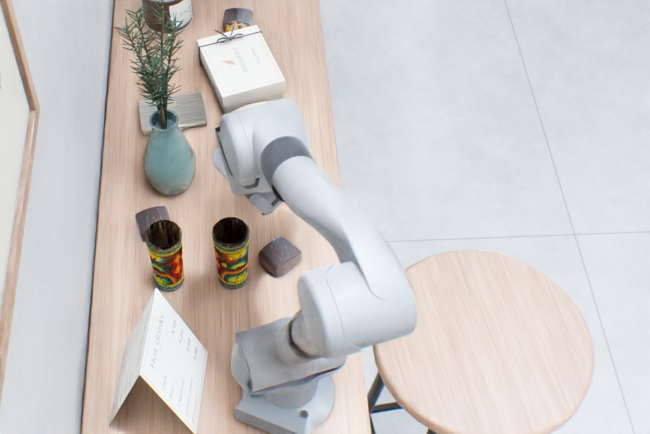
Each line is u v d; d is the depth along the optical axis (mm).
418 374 1498
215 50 1490
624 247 2442
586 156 2628
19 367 866
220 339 1223
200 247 1312
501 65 2852
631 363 2243
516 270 1608
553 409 1454
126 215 1350
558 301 1569
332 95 2803
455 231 2491
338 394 1171
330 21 2997
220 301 1258
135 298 1265
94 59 1394
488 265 1616
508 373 1493
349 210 770
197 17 1597
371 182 2600
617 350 2265
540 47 2893
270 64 1467
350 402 1164
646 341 2277
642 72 2814
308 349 904
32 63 971
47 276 1003
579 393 1468
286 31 1568
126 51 1553
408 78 2834
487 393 1474
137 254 1308
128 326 1240
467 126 2710
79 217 1213
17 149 855
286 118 910
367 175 2615
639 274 2391
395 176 2610
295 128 901
